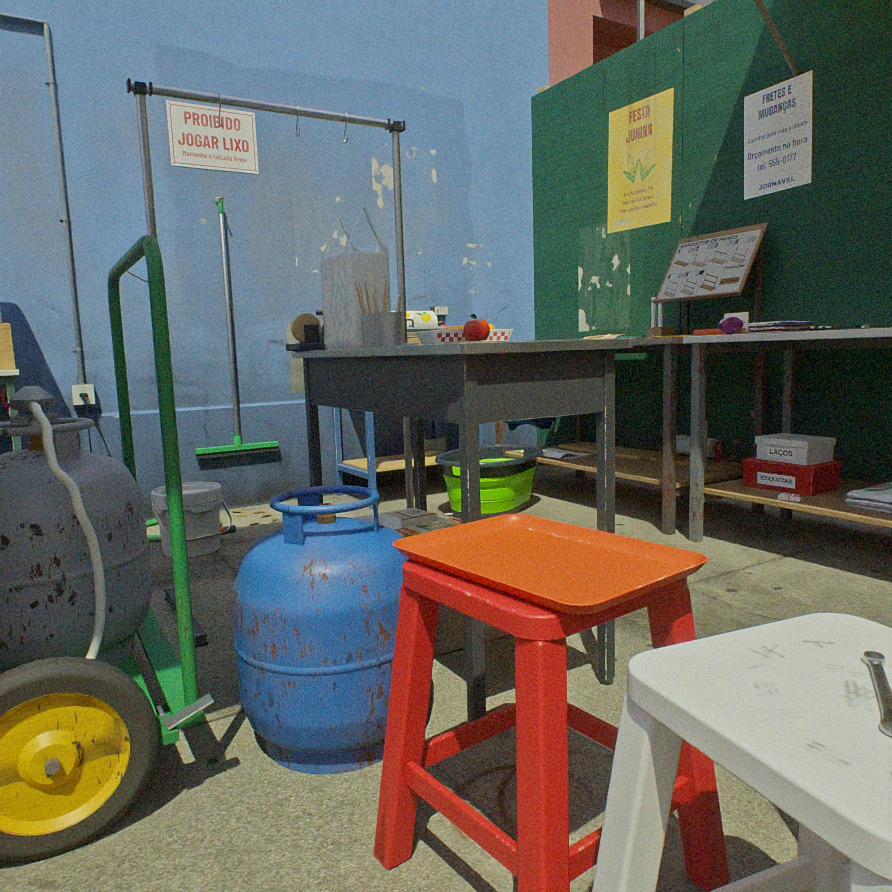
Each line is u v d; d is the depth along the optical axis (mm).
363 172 3661
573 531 1055
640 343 2729
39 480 1243
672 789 643
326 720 1192
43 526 1222
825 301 2758
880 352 2600
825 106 2686
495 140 4052
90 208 3041
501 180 4099
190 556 2640
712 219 3162
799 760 483
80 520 1205
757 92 2918
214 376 3376
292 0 3392
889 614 1881
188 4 3160
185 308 3279
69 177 2990
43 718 1043
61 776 1050
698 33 3132
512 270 4200
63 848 1060
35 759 1030
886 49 2485
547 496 3516
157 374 1129
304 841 1077
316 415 2001
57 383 3042
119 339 1615
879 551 2435
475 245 4052
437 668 1649
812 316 2809
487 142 4026
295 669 1181
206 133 3250
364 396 1666
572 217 3940
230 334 3354
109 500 1312
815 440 2442
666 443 2694
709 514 3038
